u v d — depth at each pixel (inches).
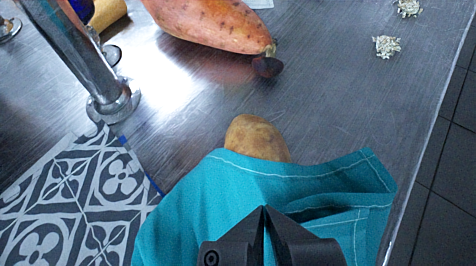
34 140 11.79
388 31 13.96
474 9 14.42
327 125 10.98
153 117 11.99
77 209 9.65
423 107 11.09
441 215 34.65
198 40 13.24
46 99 13.19
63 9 8.59
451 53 12.70
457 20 14.00
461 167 37.97
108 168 10.51
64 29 8.83
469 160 38.47
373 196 8.07
